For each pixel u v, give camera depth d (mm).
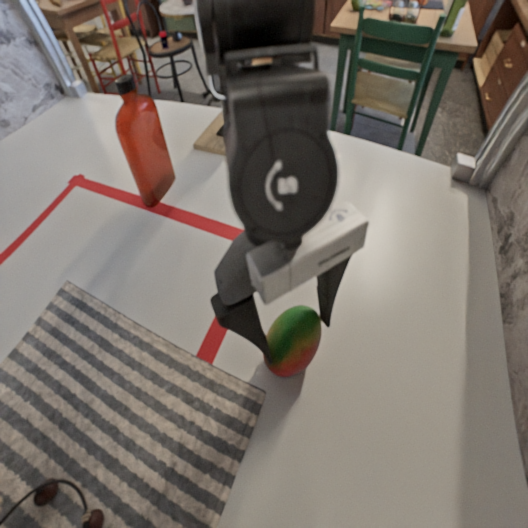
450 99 2403
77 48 2071
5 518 267
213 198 552
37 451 319
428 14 1396
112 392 358
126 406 348
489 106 2039
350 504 286
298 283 197
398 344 383
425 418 328
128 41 2306
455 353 369
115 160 649
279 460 316
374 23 1146
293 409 347
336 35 3019
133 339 399
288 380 367
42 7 1894
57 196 594
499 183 491
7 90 745
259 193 139
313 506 288
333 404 347
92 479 302
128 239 509
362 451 315
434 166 586
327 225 197
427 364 364
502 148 482
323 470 307
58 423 336
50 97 848
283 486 300
